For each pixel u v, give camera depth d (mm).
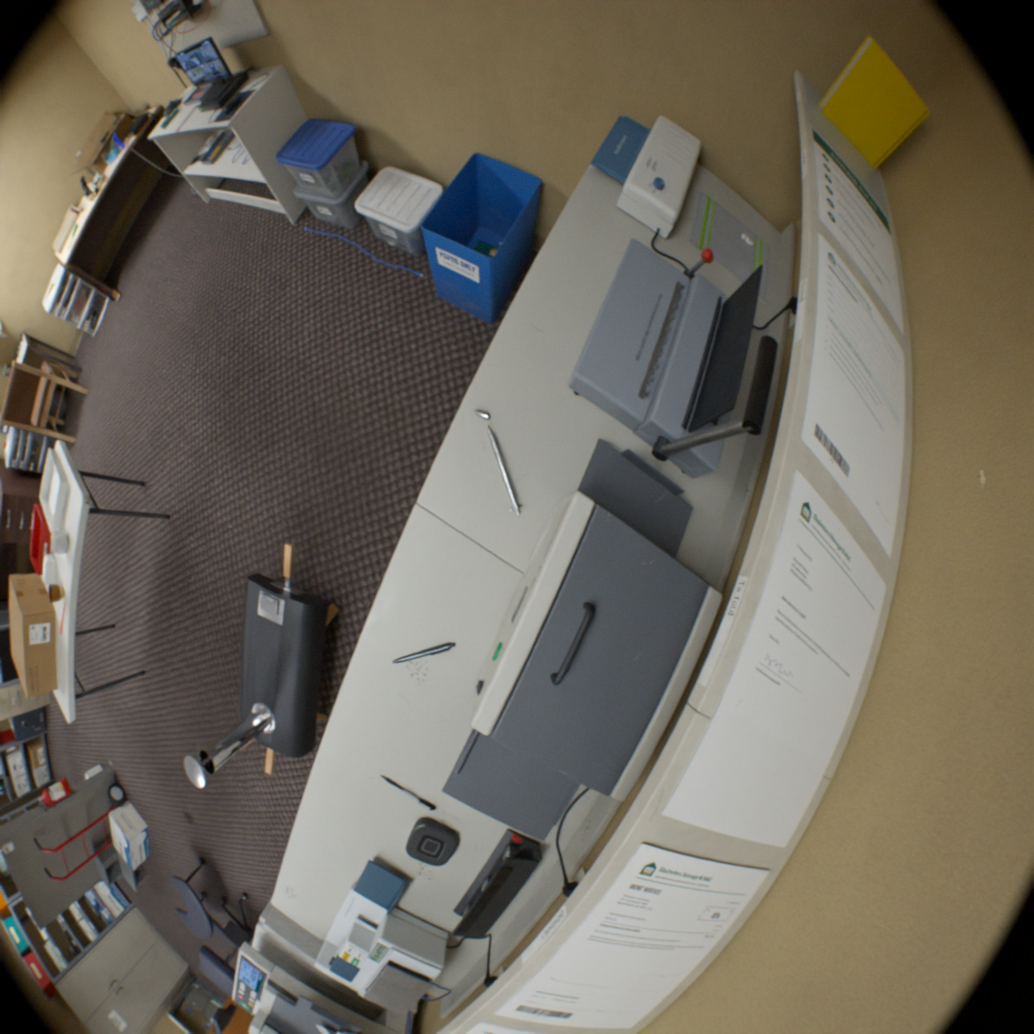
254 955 564
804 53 250
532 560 659
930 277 200
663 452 631
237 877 1515
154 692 1554
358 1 574
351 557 1591
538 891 679
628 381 653
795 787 237
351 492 1600
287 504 1597
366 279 1633
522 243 1396
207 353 1620
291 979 572
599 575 512
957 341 160
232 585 1582
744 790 238
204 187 1551
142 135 1072
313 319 1626
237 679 1567
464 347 1623
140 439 1603
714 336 632
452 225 1389
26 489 1180
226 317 1627
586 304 734
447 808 700
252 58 792
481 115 1019
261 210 1652
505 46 701
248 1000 522
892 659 224
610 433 726
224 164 1297
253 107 903
